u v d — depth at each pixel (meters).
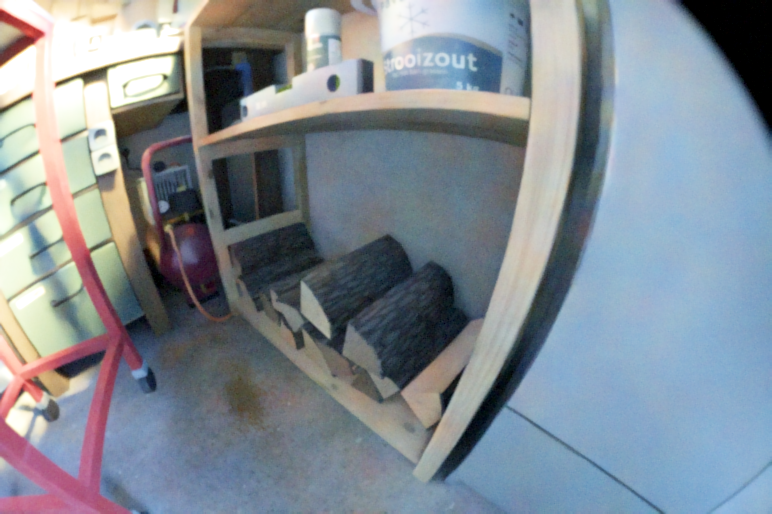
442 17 0.134
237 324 0.835
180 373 0.671
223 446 0.513
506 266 0.187
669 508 0.093
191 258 0.753
